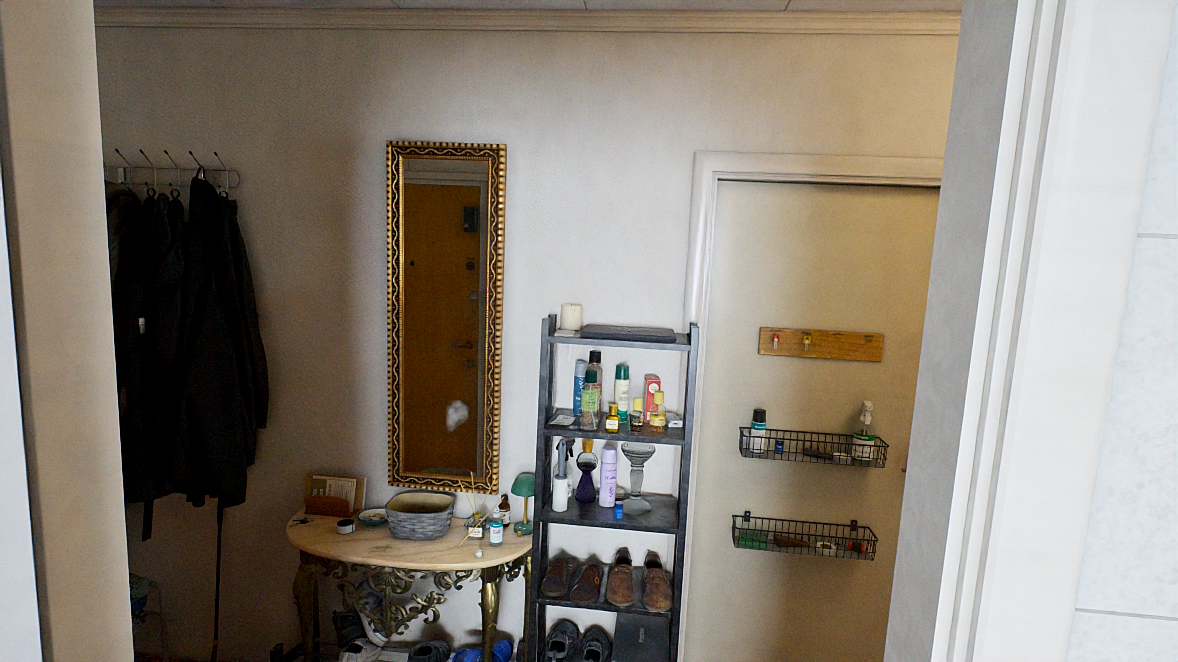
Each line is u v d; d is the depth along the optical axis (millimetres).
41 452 518
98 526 576
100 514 578
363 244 2187
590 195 2079
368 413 2270
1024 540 414
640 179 2054
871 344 2094
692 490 2177
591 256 2105
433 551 2021
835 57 1940
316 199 2183
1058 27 379
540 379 1927
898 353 2100
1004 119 402
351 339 2239
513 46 2041
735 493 2226
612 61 2014
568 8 1969
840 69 1943
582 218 2092
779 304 2121
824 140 1976
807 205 2069
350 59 2105
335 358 2255
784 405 2165
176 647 2495
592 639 2105
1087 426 400
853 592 2228
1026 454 407
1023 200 399
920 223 2038
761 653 2297
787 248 2094
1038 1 388
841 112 1959
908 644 495
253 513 2376
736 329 2148
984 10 434
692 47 1982
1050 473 406
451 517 2178
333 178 2167
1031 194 397
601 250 2099
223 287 2171
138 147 2229
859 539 2091
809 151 1985
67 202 527
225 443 2137
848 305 2097
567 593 2014
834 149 1976
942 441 458
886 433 2140
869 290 2083
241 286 2167
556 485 1971
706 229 2040
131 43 2181
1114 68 371
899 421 2130
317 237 2202
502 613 2319
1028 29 393
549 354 1951
